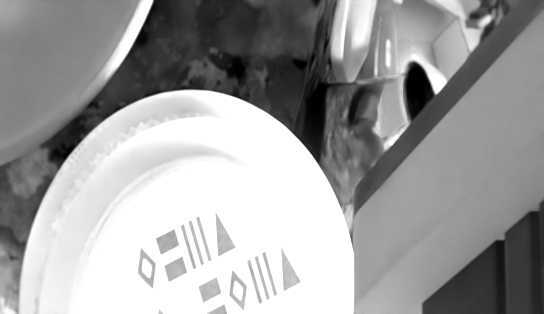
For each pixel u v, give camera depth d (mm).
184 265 154
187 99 169
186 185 154
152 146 161
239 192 155
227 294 155
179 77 251
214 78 252
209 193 154
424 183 83
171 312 154
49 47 242
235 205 155
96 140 167
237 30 252
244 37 253
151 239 153
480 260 83
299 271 157
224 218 155
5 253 246
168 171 154
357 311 92
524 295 77
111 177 160
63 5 243
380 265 87
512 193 76
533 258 77
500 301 80
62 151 247
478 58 78
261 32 253
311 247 157
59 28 243
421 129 84
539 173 74
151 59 249
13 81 241
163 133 161
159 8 249
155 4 249
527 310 77
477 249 83
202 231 154
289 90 254
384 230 88
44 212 167
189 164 154
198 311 154
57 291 159
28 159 246
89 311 152
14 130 234
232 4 252
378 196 89
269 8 253
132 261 153
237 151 163
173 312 154
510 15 74
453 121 80
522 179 74
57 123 221
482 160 75
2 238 246
